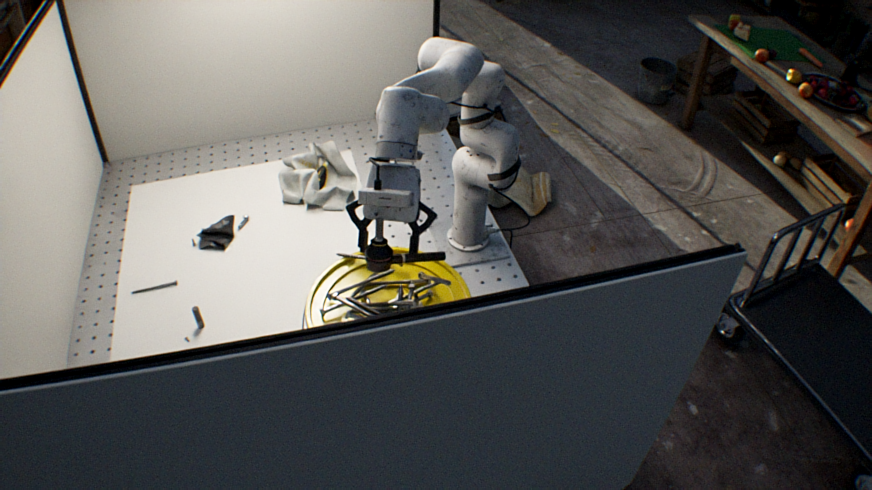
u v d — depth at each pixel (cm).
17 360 124.0
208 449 82.5
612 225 333.1
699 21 358.5
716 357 267.6
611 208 343.7
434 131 119.9
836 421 207.8
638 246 321.2
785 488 217.9
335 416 84.5
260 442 84.3
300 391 78.8
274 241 191.5
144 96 210.6
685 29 542.0
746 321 245.5
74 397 69.0
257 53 212.8
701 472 225.9
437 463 101.1
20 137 142.9
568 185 358.3
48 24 168.5
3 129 132.2
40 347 138.6
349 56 223.4
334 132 236.6
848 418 207.5
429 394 86.6
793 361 229.0
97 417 72.4
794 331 240.5
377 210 114.2
